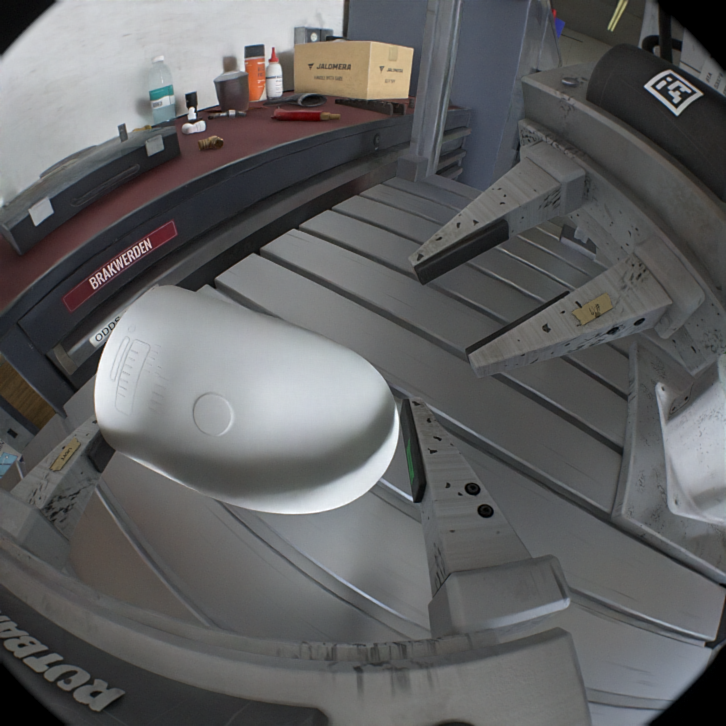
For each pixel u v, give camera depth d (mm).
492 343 73
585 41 4918
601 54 4931
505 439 202
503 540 52
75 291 231
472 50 782
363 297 280
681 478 153
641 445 182
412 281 297
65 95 370
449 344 254
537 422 211
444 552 51
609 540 152
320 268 302
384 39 898
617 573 136
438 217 387
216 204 340
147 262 297
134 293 281
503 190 85
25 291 179
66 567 121
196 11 474
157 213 276
